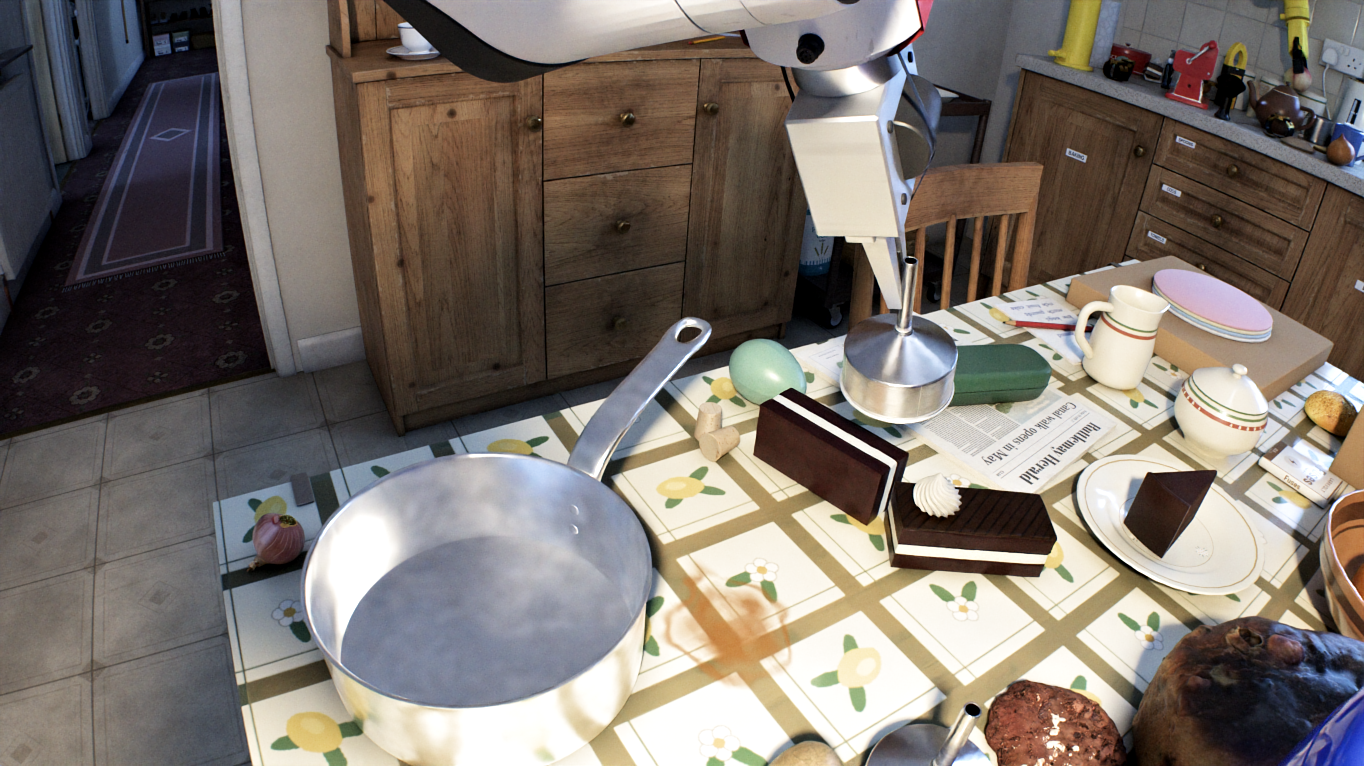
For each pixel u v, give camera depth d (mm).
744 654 482
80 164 3670
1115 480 641
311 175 1815
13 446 1630
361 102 1400
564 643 473
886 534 583
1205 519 609
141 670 1177
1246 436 661
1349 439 668
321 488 581
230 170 3545
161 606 1308
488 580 511
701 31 243
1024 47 2831
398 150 1496
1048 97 2197
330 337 2046
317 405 1924
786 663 478
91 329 2154
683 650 482
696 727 434
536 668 454
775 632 502
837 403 743
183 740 1080
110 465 1628
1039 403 756
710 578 538
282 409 1895
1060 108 2179
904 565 555
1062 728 419
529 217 1729
